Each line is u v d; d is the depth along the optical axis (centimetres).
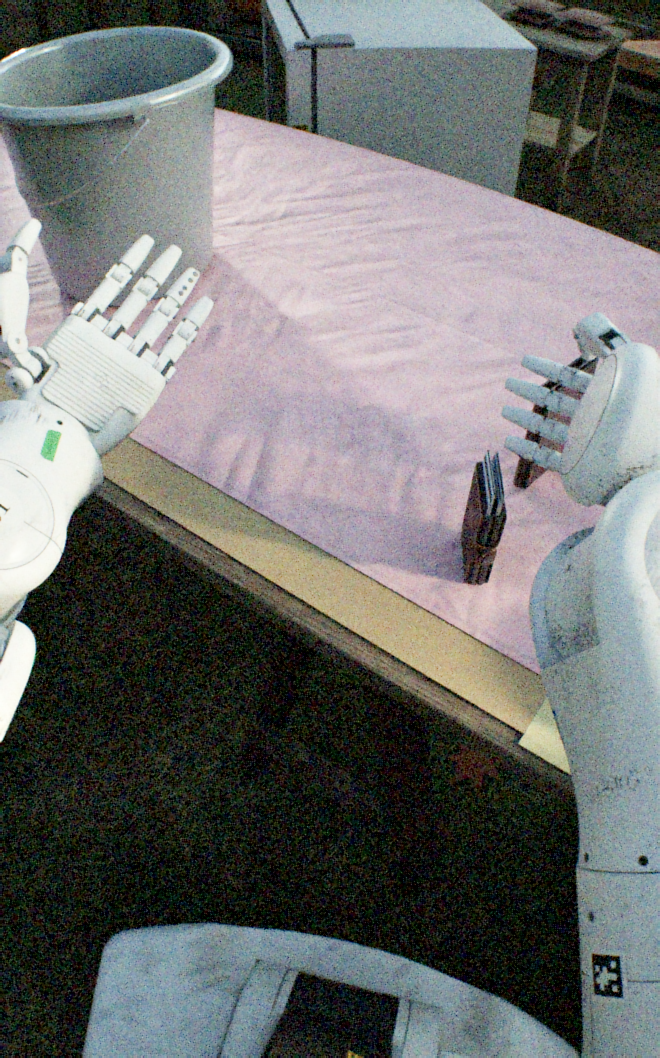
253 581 67.0
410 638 63.3
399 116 132.5
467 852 122.0
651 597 26.5
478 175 144.2
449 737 134.8
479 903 116.7
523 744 57.4
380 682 62.3
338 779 97.9
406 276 95.3
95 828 124.1
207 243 92.1
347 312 90.4
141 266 86.2
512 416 56.3
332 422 78.7
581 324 46.1
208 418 79.1
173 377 83.1
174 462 75.3
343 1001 70.6
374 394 81.3
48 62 83.3
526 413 55.9
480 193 109.9
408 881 116.5
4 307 42.4
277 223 103.5
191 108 75.1
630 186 266.5
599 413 31.9
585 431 33.4
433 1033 67.7
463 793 128.7
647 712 26.2
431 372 83.6
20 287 43.4
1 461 37.2
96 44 84.7
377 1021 68.6
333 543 69.2
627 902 25.6
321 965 83.6
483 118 134.6
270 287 93.6
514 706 59.4
